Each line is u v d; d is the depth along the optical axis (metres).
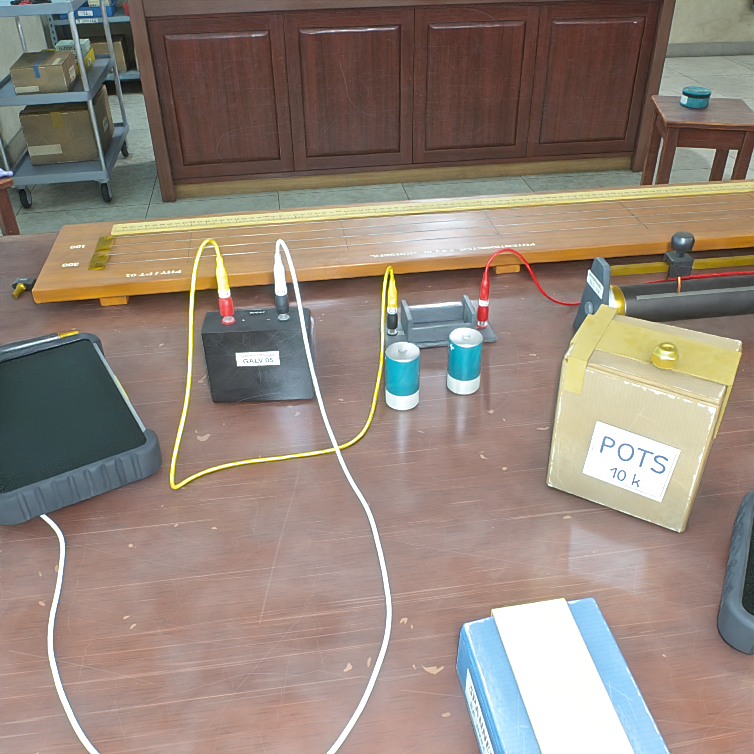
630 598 0.541
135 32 3.046
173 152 3.373
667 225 0.995
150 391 0.756
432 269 0.931
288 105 3.330
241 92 3.267
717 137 2.412
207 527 0.603
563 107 3.518
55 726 0.465
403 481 0.645
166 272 0.899
